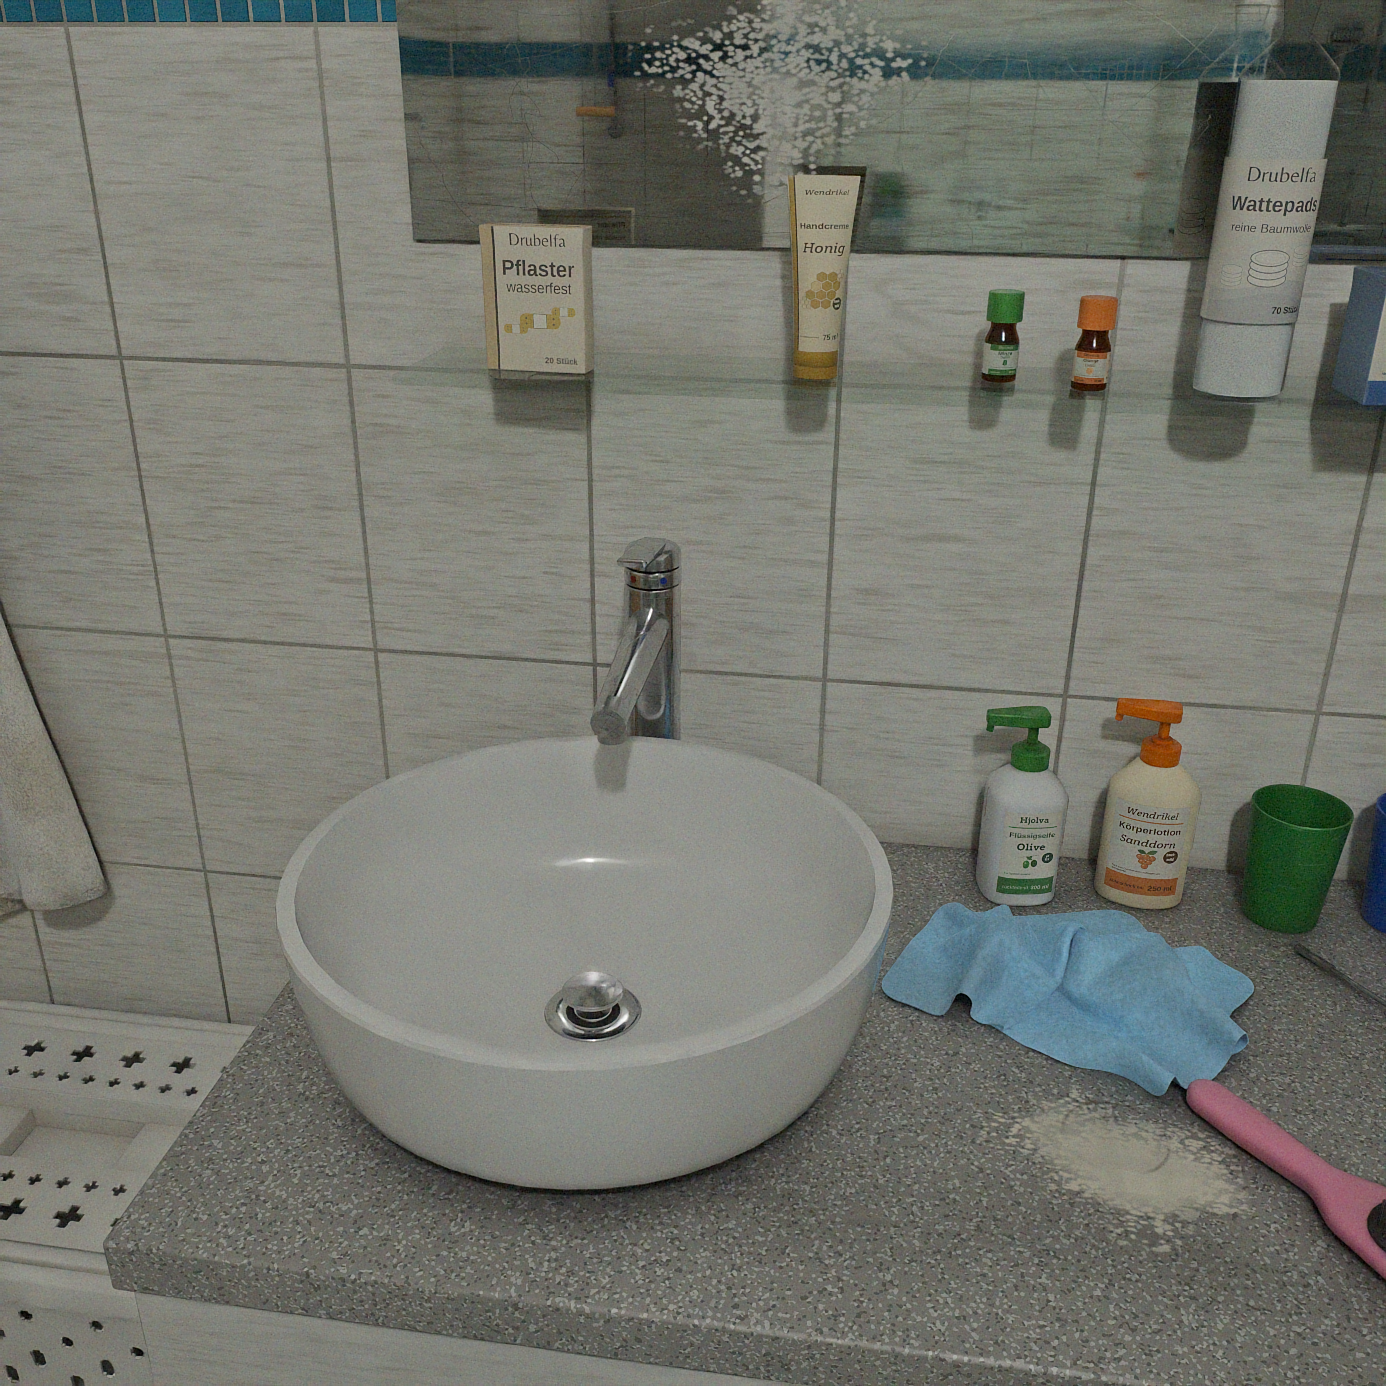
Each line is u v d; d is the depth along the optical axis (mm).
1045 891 1093
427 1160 834
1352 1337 719
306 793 1273
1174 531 1048
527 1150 741
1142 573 1065
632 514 1110
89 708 1271
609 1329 737
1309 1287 749
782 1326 723
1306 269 878
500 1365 785
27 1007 1371
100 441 1158
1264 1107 883
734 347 1042
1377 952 1044
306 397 1113
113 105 1040
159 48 1018
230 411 1128
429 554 1153
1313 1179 801
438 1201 803
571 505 1115
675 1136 746
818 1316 729
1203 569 1056
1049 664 1107
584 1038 906
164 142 1046
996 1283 750
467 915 1026
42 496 1188
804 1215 795
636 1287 746
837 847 958
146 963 1389
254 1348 813
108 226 1080
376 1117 786
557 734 1205
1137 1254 770
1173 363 998
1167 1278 754
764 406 1057
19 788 1228
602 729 920
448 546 1147
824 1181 820
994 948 976
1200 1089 869
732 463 1080
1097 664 1101
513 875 1060
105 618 1229
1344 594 1048
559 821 1071
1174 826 1062
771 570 1111
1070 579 1076
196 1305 805
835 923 954
